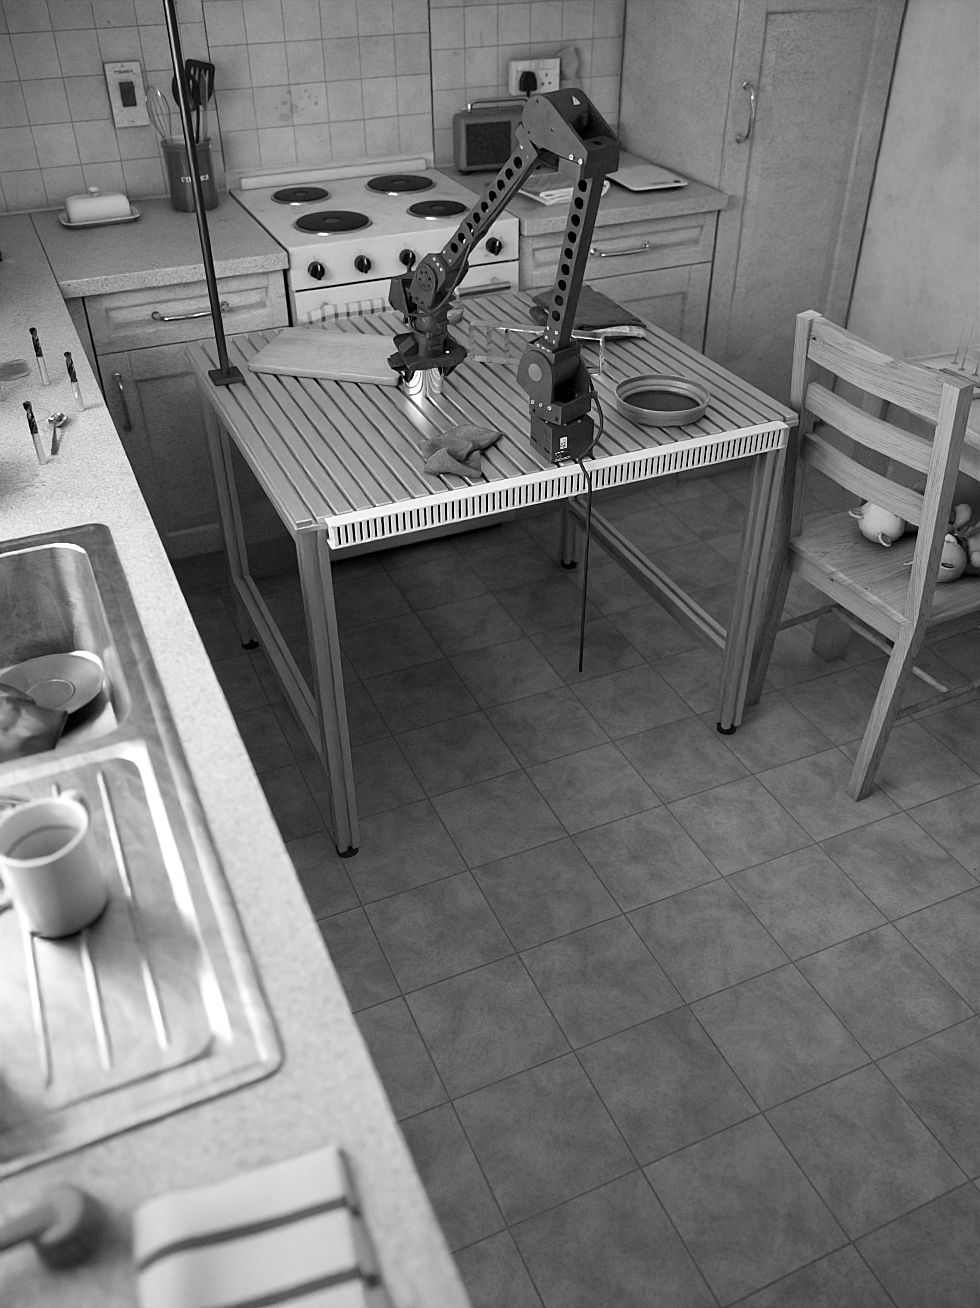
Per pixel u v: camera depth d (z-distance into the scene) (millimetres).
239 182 3016
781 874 2236
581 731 2595
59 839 1005
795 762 2505
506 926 2132
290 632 2922
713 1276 1614
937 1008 1980
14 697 1361
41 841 999
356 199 2932
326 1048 883
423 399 2174
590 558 3214
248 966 943
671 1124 1804
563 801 2407
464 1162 1754
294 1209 772
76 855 941
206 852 1049
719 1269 1622
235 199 2976
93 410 1867
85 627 1574
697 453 2020
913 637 2163
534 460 1964
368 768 2495
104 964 955
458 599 3045
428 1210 779
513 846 2301
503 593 3068
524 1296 1593
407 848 2298
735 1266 1625
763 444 2076
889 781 2453
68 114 2770
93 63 2733
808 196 3117
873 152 3125
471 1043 1926
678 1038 1933
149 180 2927
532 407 1935
